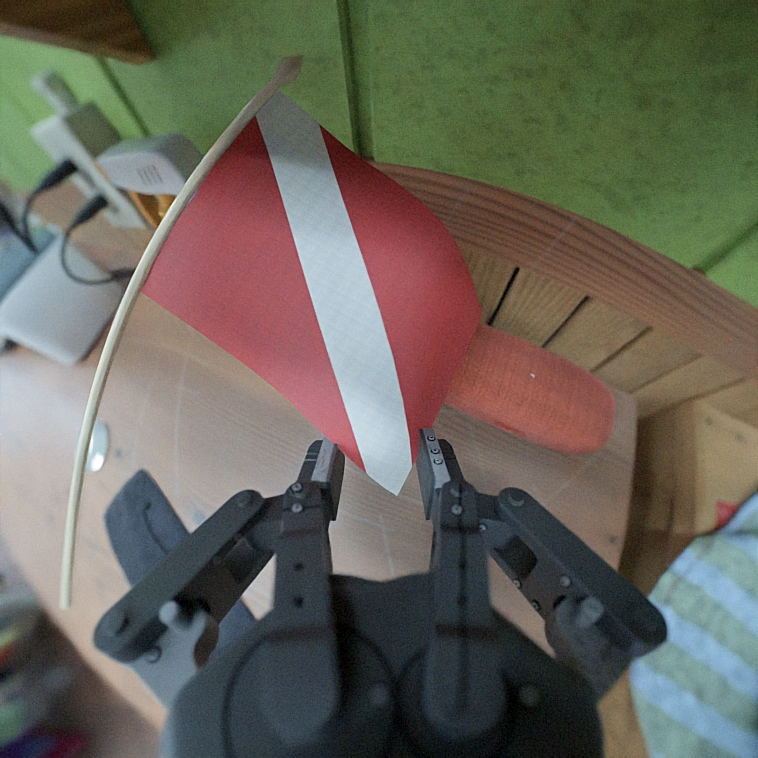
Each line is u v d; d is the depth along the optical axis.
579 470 0.183
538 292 0.168
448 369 0.124
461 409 0.188
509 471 0.187
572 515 0.170
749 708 0.066
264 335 0.103
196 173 0.073
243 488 0.189
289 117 0.080
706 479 0.133
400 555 0.169
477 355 0.174
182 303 0.084
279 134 0.081
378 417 0.110
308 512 0.075
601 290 0.139
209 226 0.081
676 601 0.107
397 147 0.115
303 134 0.084
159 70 0.091
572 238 0.121
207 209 0.079
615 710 0.109
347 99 0.097
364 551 0.171
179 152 0.103
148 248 0.074
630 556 0.175
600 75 0.055
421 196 0.140
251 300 0.097
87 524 0.173
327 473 0.093
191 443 0.203
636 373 0.182
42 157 0.173
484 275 0.176
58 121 0.098
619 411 0.198
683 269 0.098
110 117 0.122
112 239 0.321
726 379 0.132
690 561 0.112
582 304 0.162
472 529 0.068
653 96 0.052
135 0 0.059
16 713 0.349
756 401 0.129
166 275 0.080
